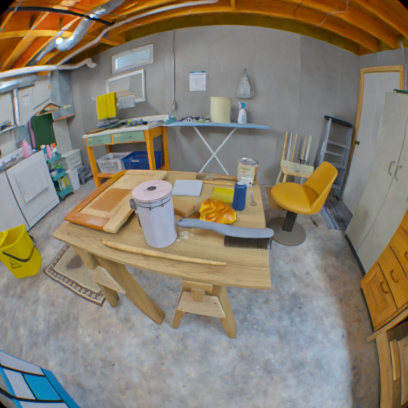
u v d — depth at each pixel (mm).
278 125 2040
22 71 792
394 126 687
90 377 517
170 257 497
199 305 591
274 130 2091
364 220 1191
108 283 683
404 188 669
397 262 576
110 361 652
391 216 817
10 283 841
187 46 1621
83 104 2249
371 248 1029
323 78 1494
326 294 1027
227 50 1592
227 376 648
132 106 2032
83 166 2850
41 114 1522
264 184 2555
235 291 1144
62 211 1945
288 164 1907
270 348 772
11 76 709
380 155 939
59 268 1166
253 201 773
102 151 2746
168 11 1059
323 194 1136
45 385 251
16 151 1434
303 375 572
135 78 1956
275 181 2497
